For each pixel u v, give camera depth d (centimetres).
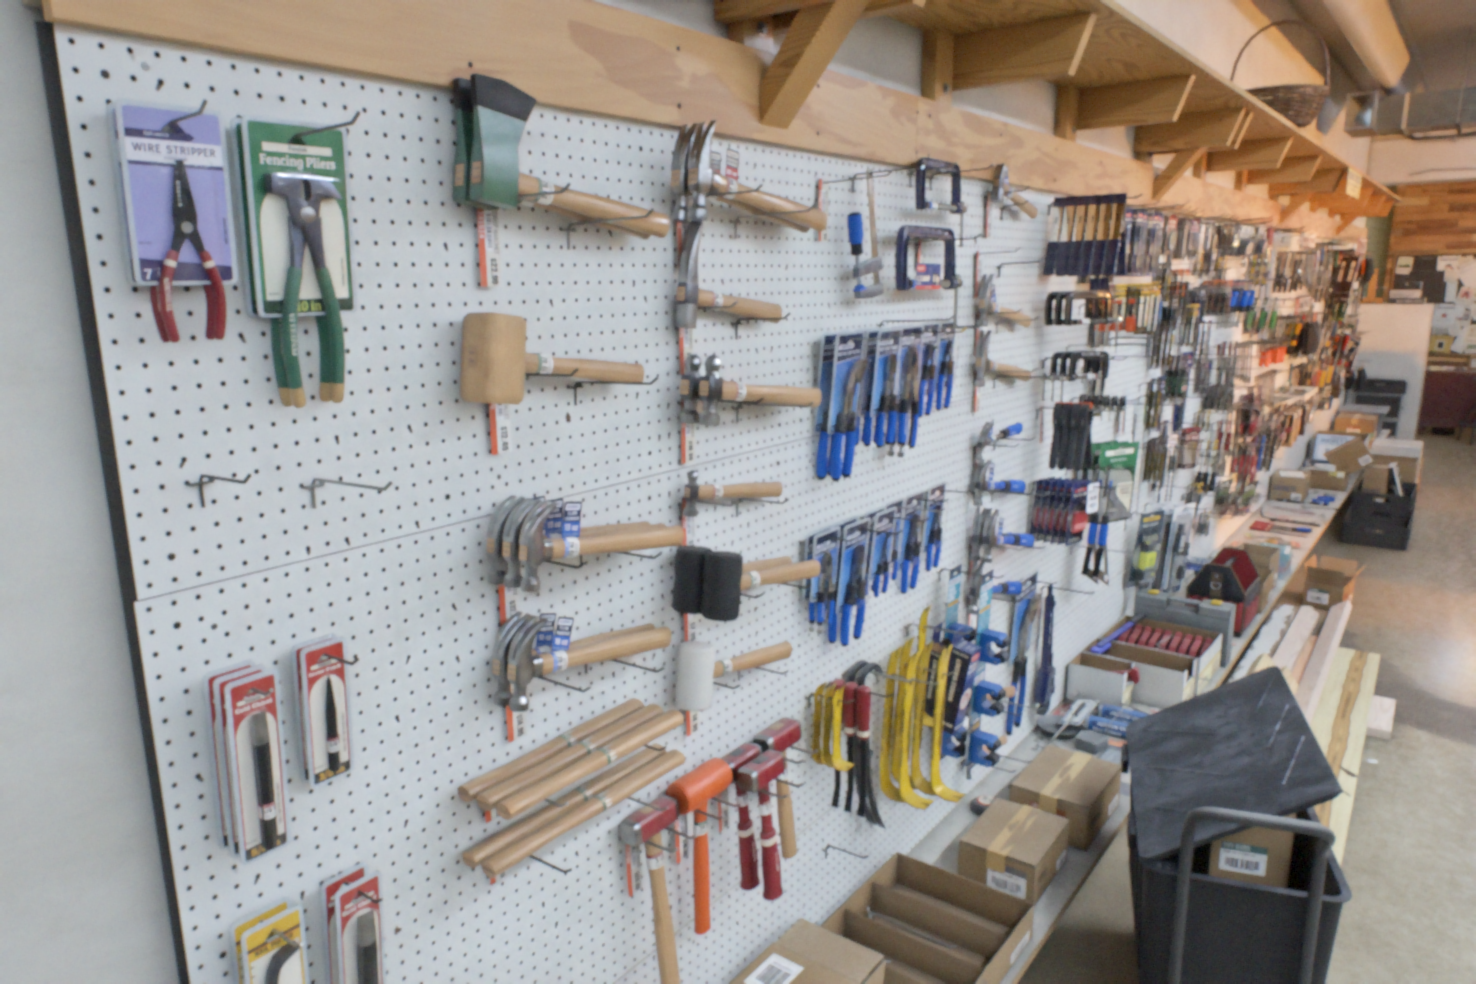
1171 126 355.8
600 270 149.6
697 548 168.5
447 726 136.9
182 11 97.4
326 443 117.4
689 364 163.0
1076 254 284.5
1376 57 570.3
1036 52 223.0
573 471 150.2
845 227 203.5
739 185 160.5
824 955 203.5
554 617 147.0
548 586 149.0
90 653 104.2
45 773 102.2
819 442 202.9
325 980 126.2
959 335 253.4
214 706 108.3
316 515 117.4
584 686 157.9
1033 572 310.3
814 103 185.8
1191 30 407.3
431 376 127.9
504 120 123.9
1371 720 393.1
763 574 173.8
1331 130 738.1
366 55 113.3
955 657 247.4
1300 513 634.1
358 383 119.7
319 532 118.0
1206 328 471.3
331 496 118.7
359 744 126.0
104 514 103.7
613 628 161.7
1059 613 345.8
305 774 119.1
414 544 129.0
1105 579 345.5
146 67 97.2
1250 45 494.9
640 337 158.5
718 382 161.1
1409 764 365.5
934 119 224.4
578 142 143.1
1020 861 242.3
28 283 95.9
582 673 157.2
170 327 98.0
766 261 183.1
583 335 148.5
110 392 98.2
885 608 239.9
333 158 109.2
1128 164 340.3
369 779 127.8
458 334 130.5
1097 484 298.6
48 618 100.7
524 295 138.5
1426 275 992.9
